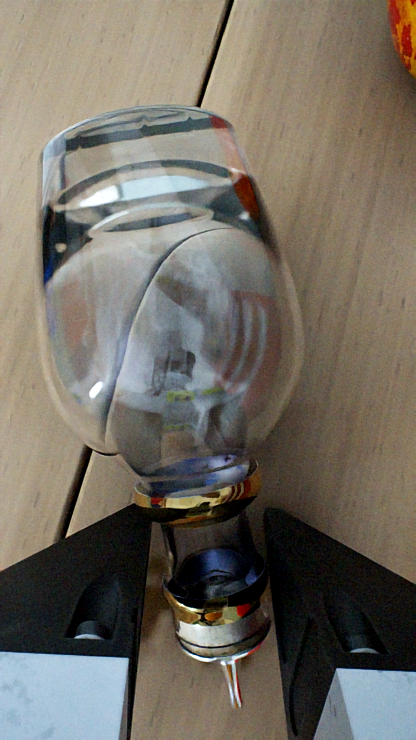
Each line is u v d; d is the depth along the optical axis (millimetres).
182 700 137
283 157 169
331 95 173
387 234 163
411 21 141
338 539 145
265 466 149
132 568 103
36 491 148
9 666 72
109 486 148
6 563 144
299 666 98
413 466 149
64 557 105
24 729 65
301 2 181
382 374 154
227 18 187
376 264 161
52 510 147
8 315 158
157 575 143
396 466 149
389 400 153
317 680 84
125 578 99
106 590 97
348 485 148
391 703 72
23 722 66
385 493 148
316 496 148
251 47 177
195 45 177
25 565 101
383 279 160
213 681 138
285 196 166
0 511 147
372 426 151
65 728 66
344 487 148
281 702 137
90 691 70
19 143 170
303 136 170
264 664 139
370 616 92
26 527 146
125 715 76
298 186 167
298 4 180
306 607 94
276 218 165
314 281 160
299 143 170
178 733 136
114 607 92
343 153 169
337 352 156
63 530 148
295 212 165
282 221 164
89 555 107
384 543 145
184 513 110
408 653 82
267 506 147
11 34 178
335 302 159
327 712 78
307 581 103
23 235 164
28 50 177
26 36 178
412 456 150
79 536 115
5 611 86
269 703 137
